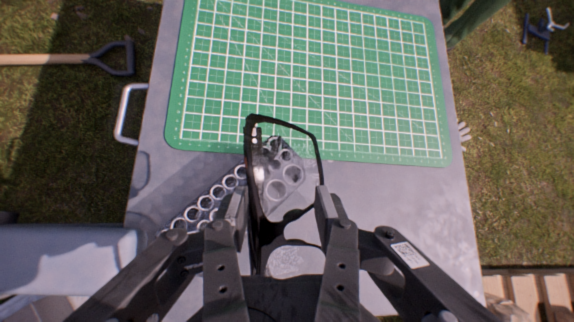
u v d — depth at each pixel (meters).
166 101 0.338
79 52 0.927
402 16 0.452
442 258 0.356
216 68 0.360
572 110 1.338
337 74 0.396
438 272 0.088
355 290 0.075
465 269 0.359
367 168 0.369
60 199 0.805
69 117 0.870
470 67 1.267
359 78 0.402
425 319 0.079
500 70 1.295
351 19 0.429
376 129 0.385
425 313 0.084
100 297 0.077
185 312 0.284
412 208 0.367
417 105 0.410
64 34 0.936
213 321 0.063
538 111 1.290
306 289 0.082
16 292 0.226
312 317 0.073
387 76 0.413
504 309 0.769
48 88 0.880
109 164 0.855
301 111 0.369
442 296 0.079
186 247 0.105
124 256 0.235
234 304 0.070
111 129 0.879
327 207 0.128
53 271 0.228
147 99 0.334
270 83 0.371
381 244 0.103
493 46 1.340
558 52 1.426
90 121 0.880
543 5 1.497
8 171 0.798
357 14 0.434
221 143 0.335
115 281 0.083
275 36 0.392
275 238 0.137
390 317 0.907
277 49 0.387
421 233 0.360
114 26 0.978
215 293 0.073
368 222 0.349
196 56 0.359
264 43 0.385
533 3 1.477
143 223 0.297
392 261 0.097
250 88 0.363
